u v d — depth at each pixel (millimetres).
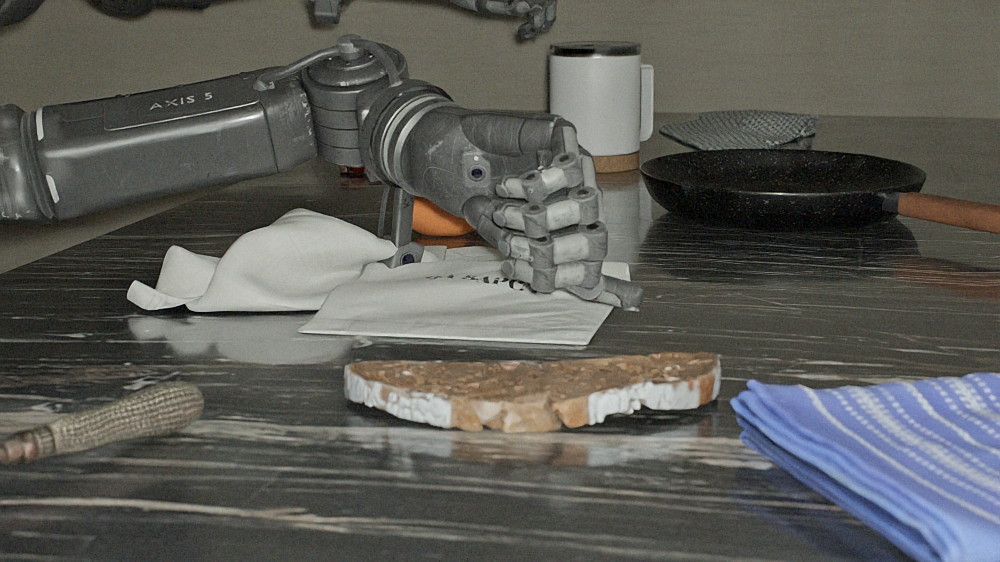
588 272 775
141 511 558
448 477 590
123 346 790
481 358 760
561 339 786
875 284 916
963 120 1751
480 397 654
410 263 932
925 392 639
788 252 1013
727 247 1032
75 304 885
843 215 1062
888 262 978
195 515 553
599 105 1359
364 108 850
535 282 770
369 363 700
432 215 1060
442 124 815
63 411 679
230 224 1136
